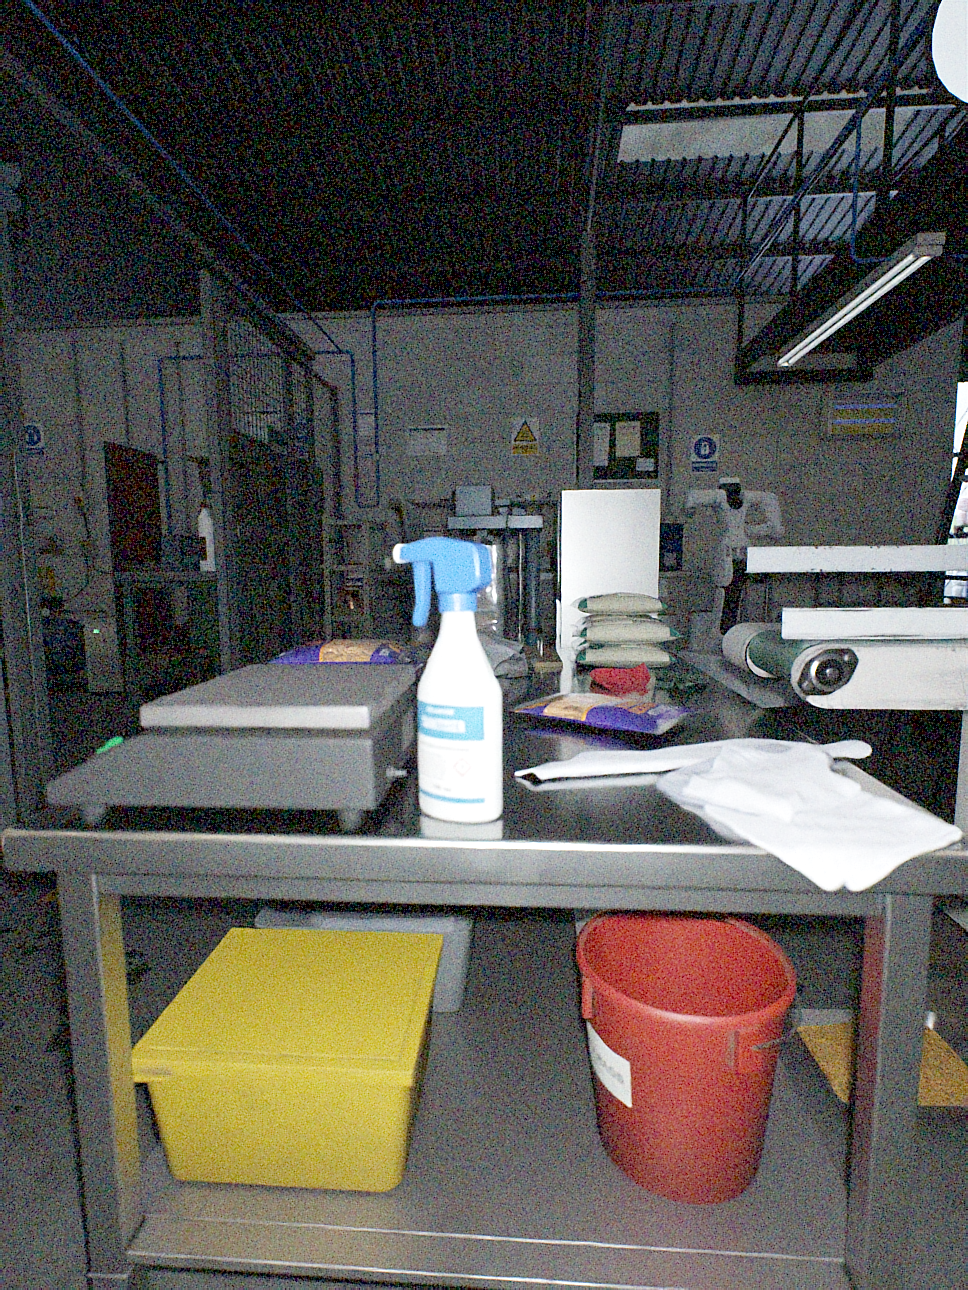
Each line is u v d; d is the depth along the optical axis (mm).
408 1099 772
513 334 4811
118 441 5112
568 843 602
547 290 11978
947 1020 1364
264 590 3632
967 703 1000
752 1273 693
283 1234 738
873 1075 642
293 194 9475
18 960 1601
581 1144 848
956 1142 1079
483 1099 921
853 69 7440
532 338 4805
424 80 7627
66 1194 1003
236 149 8629
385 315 4849
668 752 867
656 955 956
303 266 11301
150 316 8506
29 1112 1154
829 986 1476
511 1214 758
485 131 8127
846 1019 1342
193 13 6830
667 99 7886
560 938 1313
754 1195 778
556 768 777
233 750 644
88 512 5194
